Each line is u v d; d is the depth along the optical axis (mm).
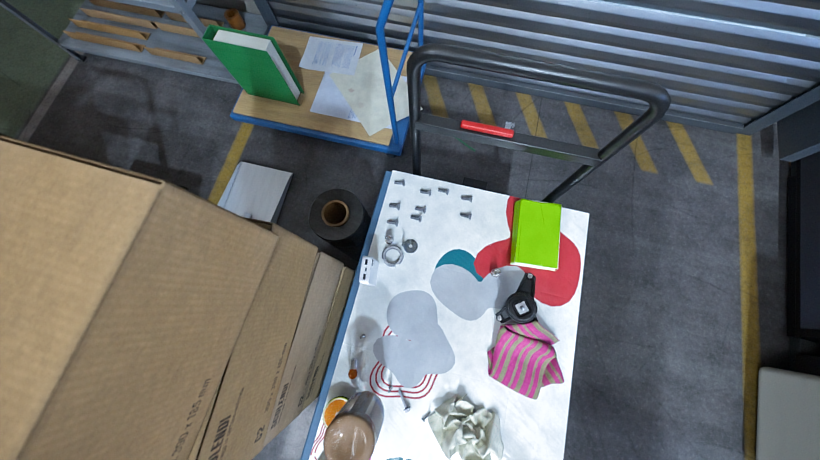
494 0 1241
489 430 677
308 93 1466
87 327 212
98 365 225
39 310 215
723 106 1457
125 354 244
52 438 208
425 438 686
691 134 1575
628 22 1196
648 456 1210
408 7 1365
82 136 1640
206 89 1704
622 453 1214
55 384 202
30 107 1694
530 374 696
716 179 1508
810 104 1321
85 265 222
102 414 239
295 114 1437
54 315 214
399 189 844
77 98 1704
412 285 775
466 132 668
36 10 1879
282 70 1286
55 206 235
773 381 1176
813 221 1355
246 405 456
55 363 205
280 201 1482
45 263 224
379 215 827
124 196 236
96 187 238
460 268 784
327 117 1430
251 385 460
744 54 1208
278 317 507
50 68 1762
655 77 1398
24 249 227
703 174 1516
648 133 1581
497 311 755
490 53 475
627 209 1477
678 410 1250
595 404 1261
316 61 1514
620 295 1373
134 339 249
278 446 1243
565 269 779
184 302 290
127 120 1660
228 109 1667
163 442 313
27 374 204
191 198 267
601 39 1288
